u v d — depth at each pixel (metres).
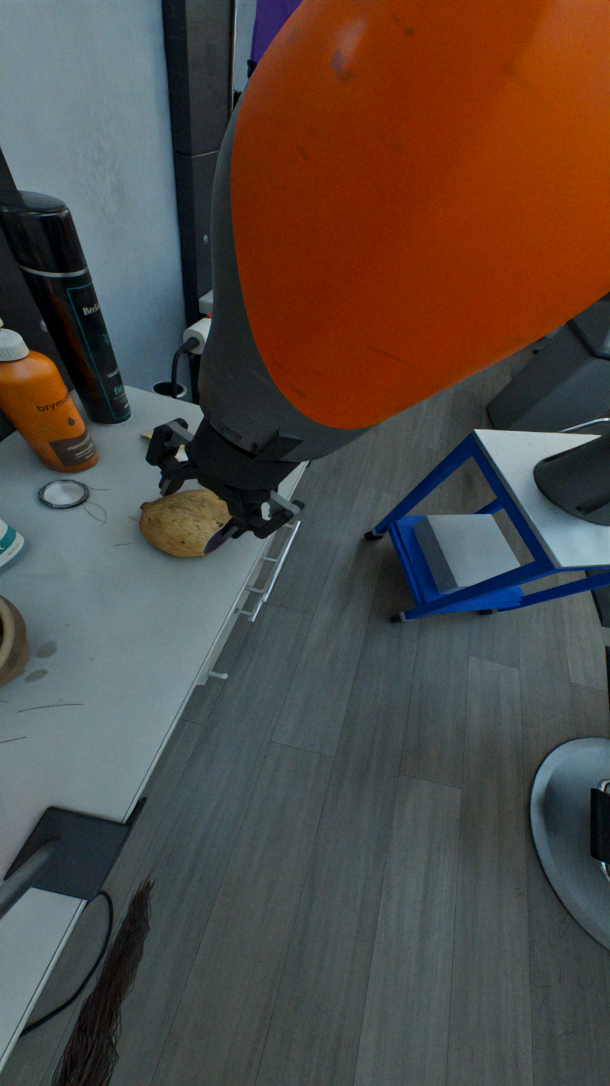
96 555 0.363
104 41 0.364
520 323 0.119
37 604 0.326
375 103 0.077
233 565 0.384
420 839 0.928
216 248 0.132
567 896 0.903
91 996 0.132
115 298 0.536
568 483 0.724
